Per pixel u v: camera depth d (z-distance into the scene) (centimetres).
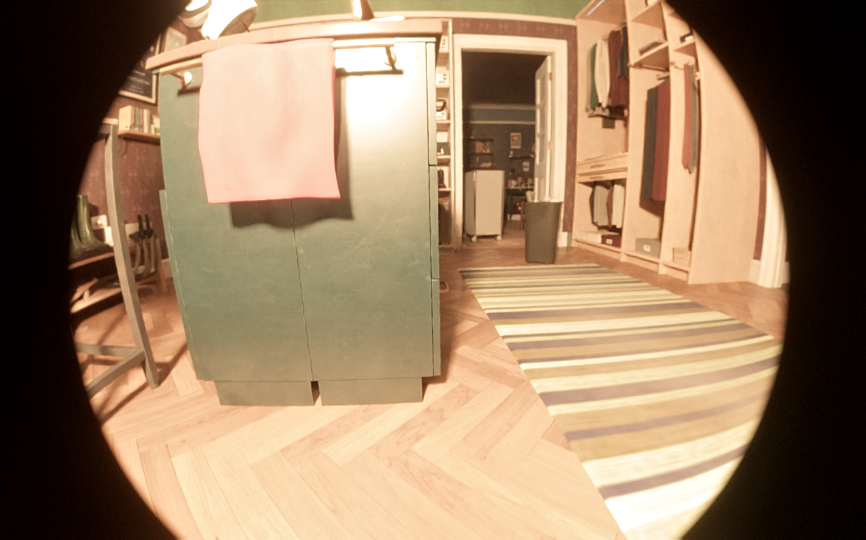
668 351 102.8
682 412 71.4
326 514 51.1
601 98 277.5
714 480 49.2
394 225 71.6
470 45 296.3
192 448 64.5
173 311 158.3
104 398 77.8
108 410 72.7
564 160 325.3
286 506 52.2
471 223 398.2
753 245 181.9
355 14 64.0
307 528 48.2
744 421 63.1
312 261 72.6
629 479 54.6
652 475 54.6
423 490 56.5
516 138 761.6
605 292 173.1
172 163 65.5
